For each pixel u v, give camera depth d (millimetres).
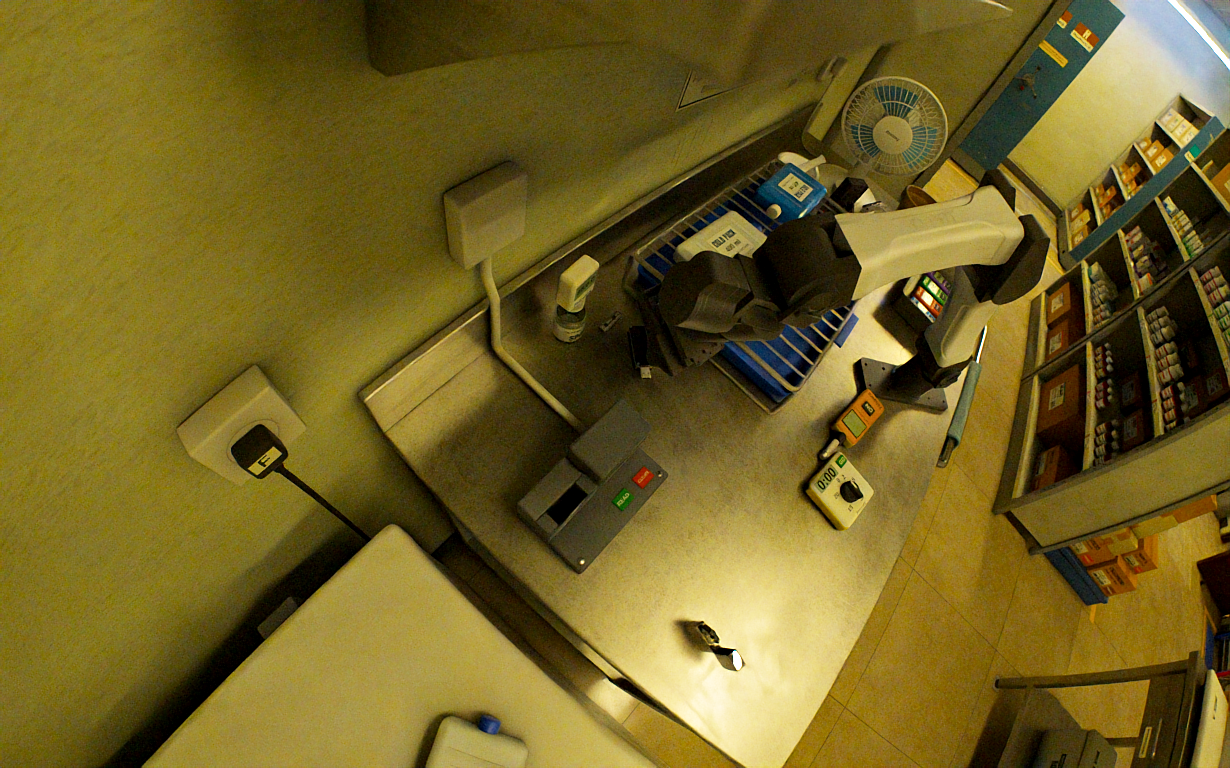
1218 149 1243
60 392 166
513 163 395
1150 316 1452
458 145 337
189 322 236
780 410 675
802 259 372
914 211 368
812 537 598
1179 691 686
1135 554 1448
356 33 202
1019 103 2753
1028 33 782
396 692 419
